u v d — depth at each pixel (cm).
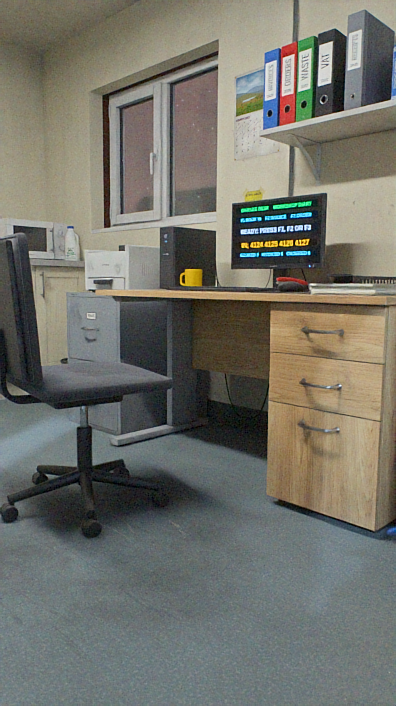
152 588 141.0
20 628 124.2
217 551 160.8
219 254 309.5
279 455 190.6
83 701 102.7
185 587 141.6
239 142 293.0
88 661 113.6
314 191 264.1
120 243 370.4
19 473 224.9
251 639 121.1
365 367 165.4
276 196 279.6
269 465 194.0
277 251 249.5
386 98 229.1
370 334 163.4
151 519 182.2
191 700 103.2
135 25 342.6
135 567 151.3
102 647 118.0
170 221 335.2
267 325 255.0
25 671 110.5
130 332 277.0
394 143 235.2
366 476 168.1
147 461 241.6
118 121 384.9
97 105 387.0
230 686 106.9
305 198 237.7
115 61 358.8
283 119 237.2
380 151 239.8
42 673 110.0
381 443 165.9
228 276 306.2
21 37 390.4
